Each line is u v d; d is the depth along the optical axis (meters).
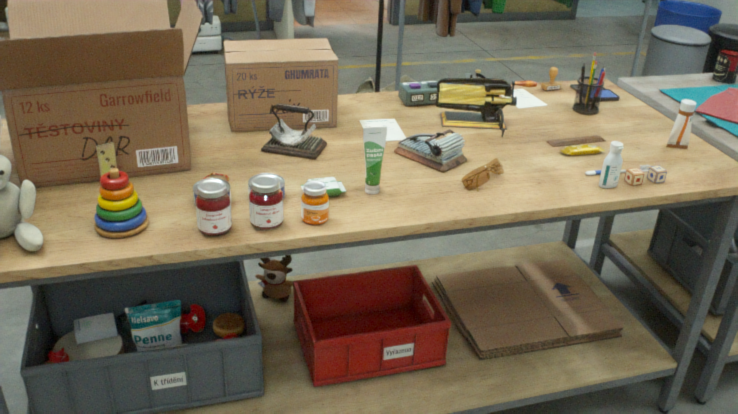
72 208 1.599
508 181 1.803
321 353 1.990
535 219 1.696
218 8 5.658
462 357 2.183
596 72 5.282
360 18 6.276
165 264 1.519
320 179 1.703
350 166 1.838
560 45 5.839
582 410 2.306
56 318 2.136
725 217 1.941
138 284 2.159
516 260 2.659
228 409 1.957
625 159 1.947
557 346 2.236
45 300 2.096
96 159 1.686
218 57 5.207
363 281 2.266
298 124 2.018
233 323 2.179
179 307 1.991
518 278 2.499
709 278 2.029
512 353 2.197
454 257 2.660
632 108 2.285
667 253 2.620
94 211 1.592
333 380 2.042
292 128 2.020
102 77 1.593
